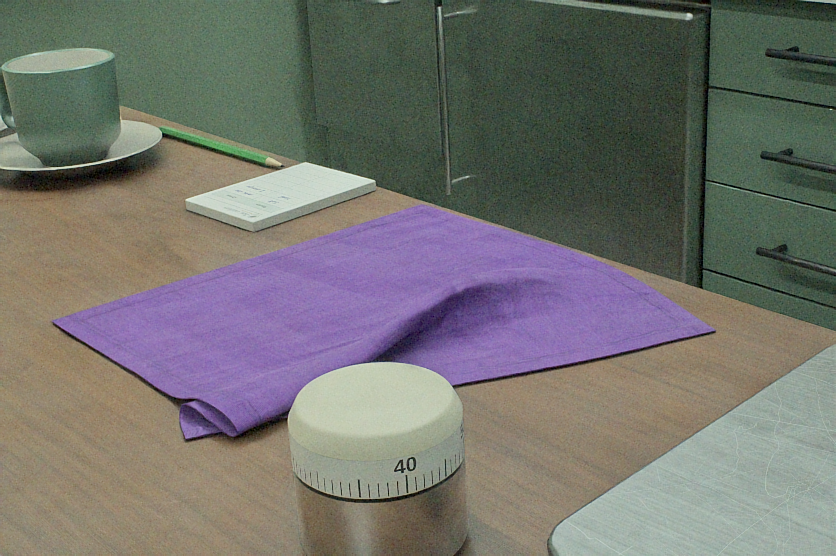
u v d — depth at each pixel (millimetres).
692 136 1861
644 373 571
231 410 536
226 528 471
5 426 558
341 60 2470
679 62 1825
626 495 443
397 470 414
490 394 560
